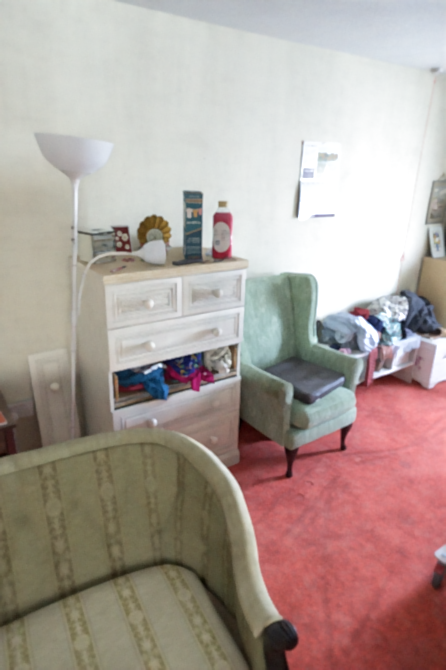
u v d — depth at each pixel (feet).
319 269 11.044
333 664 5.434
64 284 7.658
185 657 3.979
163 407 7.587
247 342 9.254
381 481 8.576
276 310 9.655
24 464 4.697
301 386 8.421
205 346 7.670
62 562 4.715
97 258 6.617
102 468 4.986
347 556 6.912
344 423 8.962
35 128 6.729
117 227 7.529
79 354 8.024
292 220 10.079
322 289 11.324
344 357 9.150
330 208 10.538
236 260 7.528
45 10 6.377
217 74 8.064
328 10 6.948
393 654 5.570
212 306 7.497
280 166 9.445
